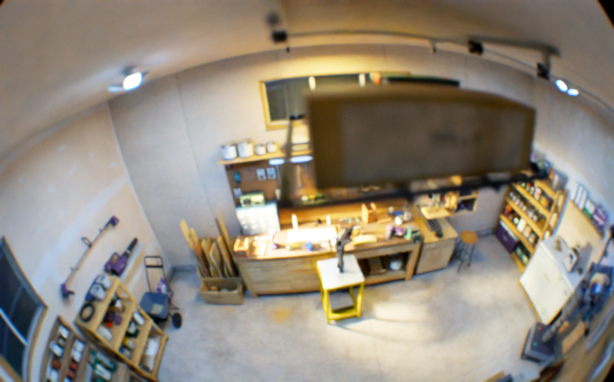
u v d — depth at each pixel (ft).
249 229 10.806
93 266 6.734
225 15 2.039
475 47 2.944
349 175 2.459
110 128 8.464
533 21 0.840
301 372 7.668
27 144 3.470
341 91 2.312
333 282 8.445
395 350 7.870
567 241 6.041
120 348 5.953
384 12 2.449
